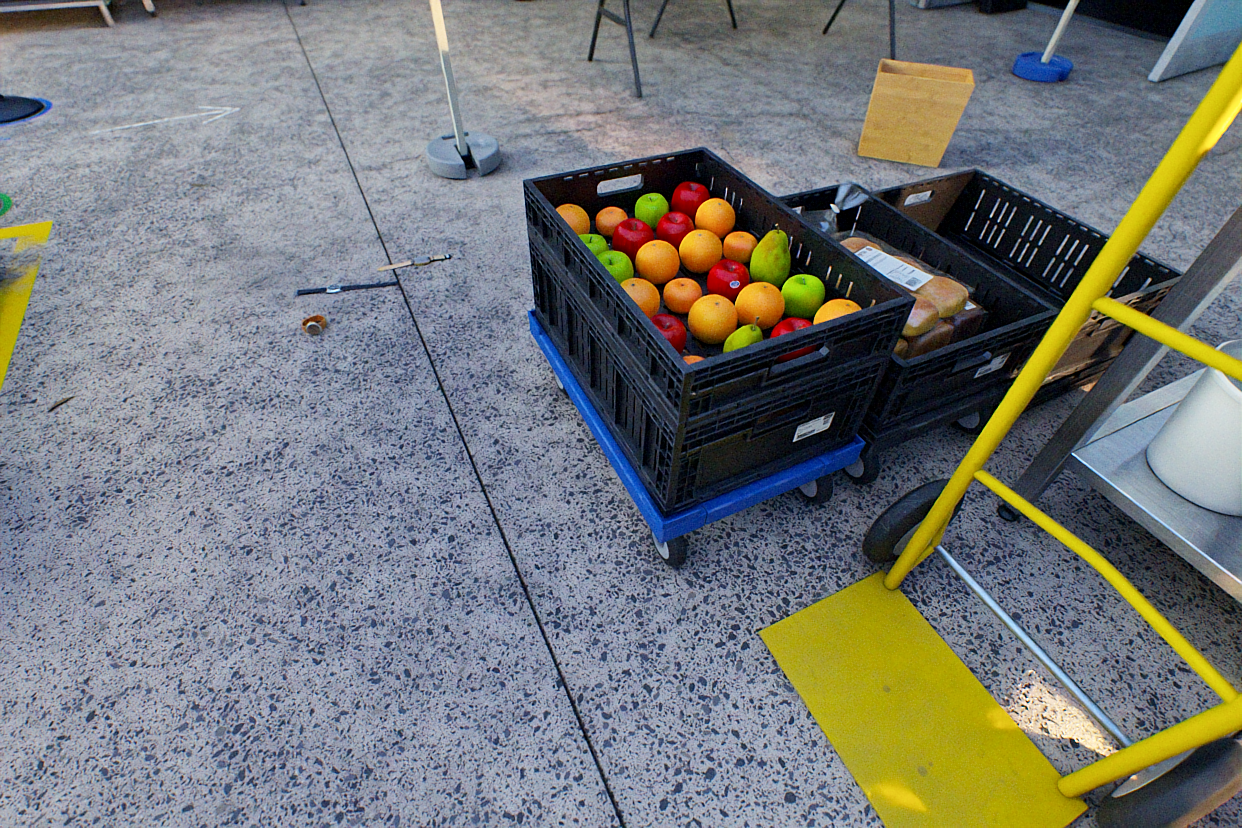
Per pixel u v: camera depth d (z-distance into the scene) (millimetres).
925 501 983
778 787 865
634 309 841
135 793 844
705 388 796
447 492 1213
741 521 1180
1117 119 2736
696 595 1070
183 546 1114
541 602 1054
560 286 1104
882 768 880
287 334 1545
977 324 1244
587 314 1012
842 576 1102
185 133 2401
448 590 1066
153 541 1120
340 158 2271
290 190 2086
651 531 1113
